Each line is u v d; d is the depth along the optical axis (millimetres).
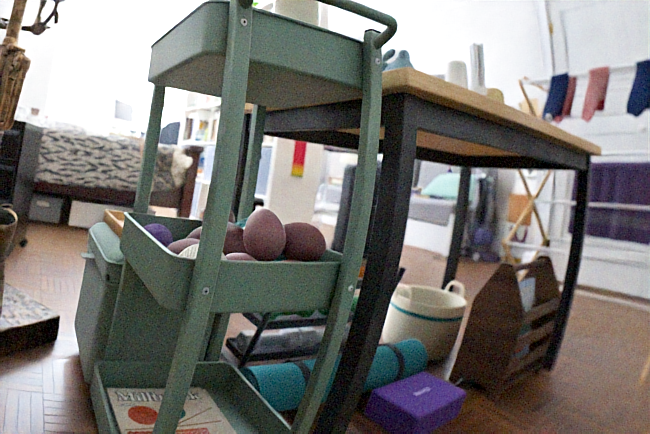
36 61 5078
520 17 2356
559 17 1498
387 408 526
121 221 987
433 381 559
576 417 290
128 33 5971
